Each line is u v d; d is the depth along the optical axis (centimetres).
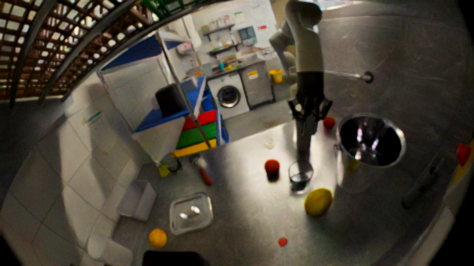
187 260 24.5
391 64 21.4
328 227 21.9
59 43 13.9
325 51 53.5
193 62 267.4
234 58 270.1
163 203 47.1
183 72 249.3
